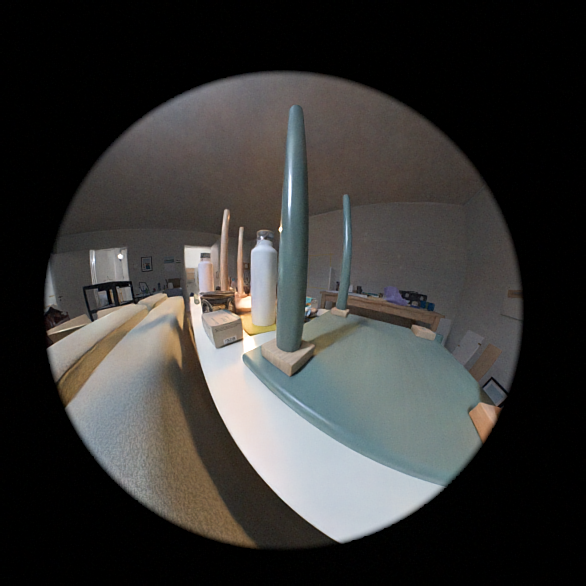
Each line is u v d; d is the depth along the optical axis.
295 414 0.084
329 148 0.446
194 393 0.177
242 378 0.125
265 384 0.110
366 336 0.200
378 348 0.154
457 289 0.536
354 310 1.831
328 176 0.838
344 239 0.284
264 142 0.430
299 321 0.117
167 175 0.457
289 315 0.112
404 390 0.068
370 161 0.441
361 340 0.186
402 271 1.133
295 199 0.079
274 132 0.327
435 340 0.143
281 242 0.099
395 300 0.843
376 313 1.552
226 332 0.191
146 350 0.101
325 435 0.061
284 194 0.083
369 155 0.379
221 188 1.025
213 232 2.558
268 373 0.115
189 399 0.130
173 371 0.126
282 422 0.075
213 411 0.299
